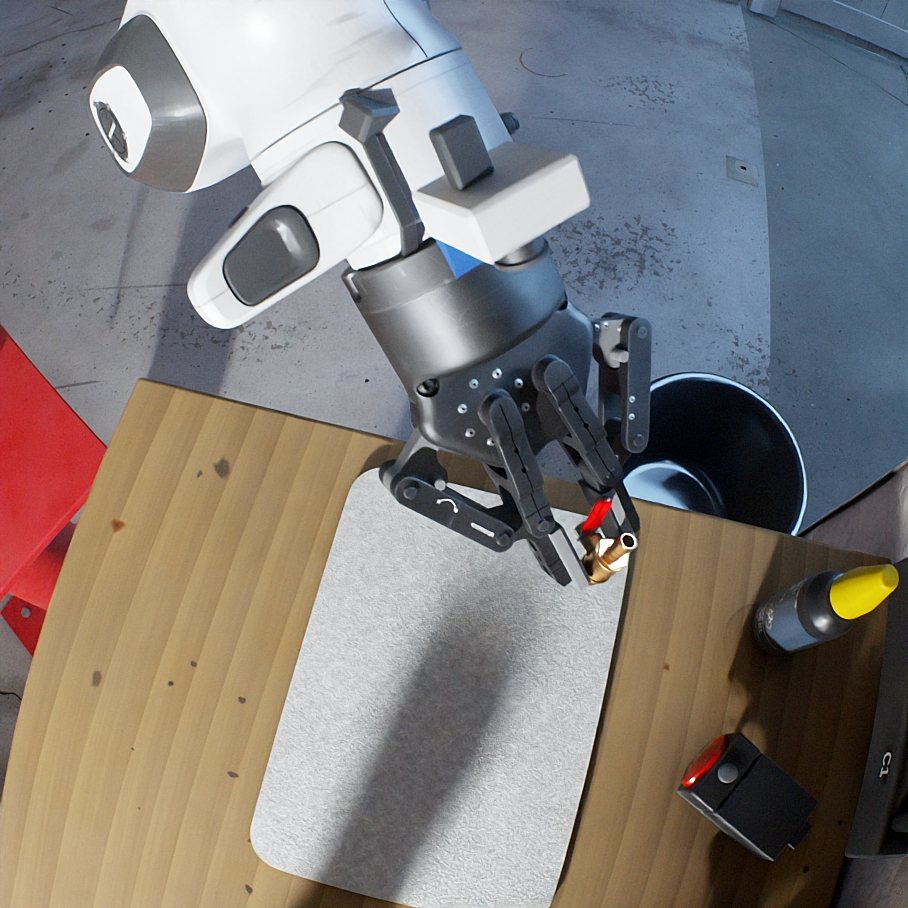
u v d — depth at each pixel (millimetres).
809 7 1912
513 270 197
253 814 328
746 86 1827
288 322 1424
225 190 1567
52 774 325
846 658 366
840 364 1438
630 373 298
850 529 475
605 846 326
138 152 256
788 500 1080
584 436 292
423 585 376
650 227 1559
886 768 263
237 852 318
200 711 348
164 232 1515
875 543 431
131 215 1537
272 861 314
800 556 391
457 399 274
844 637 371
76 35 1903
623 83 1777
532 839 324
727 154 1683
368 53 198
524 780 337
